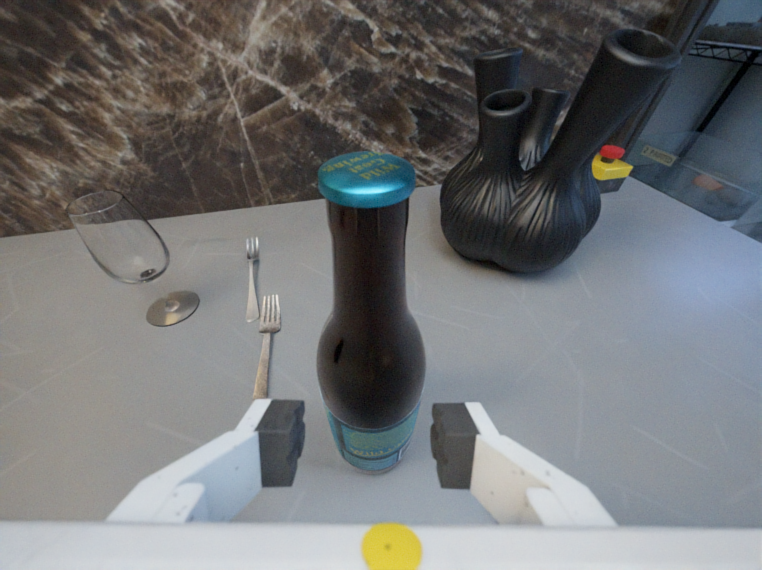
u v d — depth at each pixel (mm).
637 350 347
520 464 67
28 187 465
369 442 193
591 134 291
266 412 84
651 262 461
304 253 476
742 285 425
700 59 1136
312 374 324
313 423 287
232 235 511
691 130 1352
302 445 93
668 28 534
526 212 356
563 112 603
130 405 300
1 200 468
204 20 388
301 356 341
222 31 399
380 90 494
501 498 72
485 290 417
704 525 233
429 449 271
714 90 1242
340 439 212
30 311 388
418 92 511
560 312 388
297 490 249
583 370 328
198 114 455
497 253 396
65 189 480
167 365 332
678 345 352
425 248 486
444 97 527
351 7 415
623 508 240
